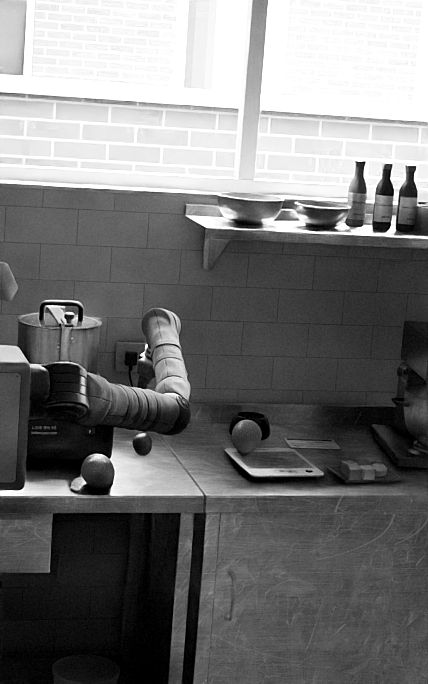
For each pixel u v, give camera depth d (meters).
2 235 3.879
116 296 3.991
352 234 3.819
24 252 3.903
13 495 3.318
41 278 3.930
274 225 3.888
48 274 3.932
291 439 4.008
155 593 4.038
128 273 3.986
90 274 3.960
